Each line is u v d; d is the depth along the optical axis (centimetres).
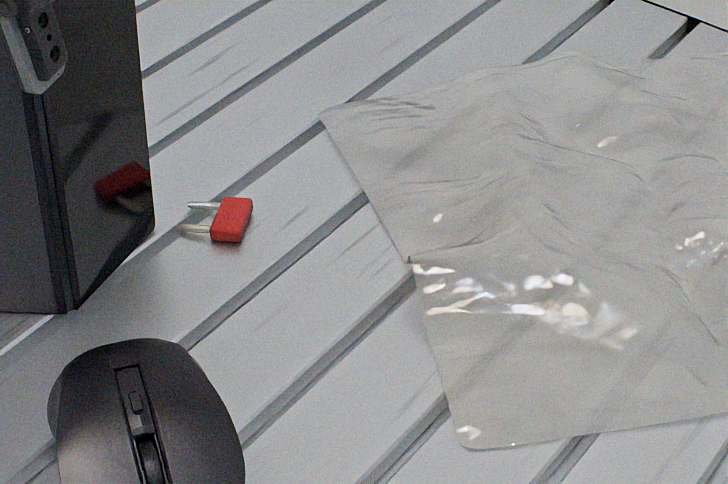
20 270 60.0
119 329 61.1
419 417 57.3
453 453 55.7
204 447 52.3
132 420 52.4
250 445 55.8
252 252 65.6
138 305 62.4
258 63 79.2
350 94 76.9
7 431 56.0
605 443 56.3
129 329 61.2
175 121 74.3
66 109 56.2
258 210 68.2
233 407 57.5
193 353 60.0
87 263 61.6
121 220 63.4
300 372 59.4
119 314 61.9
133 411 52.5
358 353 60.3
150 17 83.4
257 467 54.9
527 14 84.6
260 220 67.6
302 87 77.3
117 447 51.6
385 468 56.2
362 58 79.9
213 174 70.5
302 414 57.3
